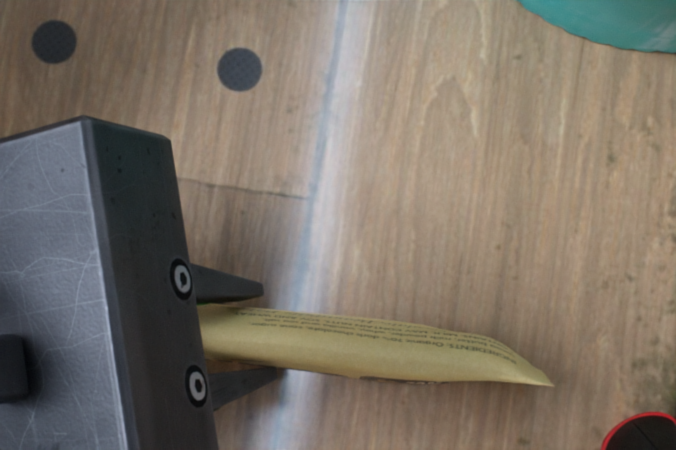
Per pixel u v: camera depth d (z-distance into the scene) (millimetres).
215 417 438
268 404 438
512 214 445
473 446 436
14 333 235
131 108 451
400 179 447
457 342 386
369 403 438
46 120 451
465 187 447
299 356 381
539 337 440
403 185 447
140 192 244
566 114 450
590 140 448
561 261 443
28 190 236
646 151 448
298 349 381
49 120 451
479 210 446
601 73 451
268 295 443
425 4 455
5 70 453
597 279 442
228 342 382
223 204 447
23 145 237
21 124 451
